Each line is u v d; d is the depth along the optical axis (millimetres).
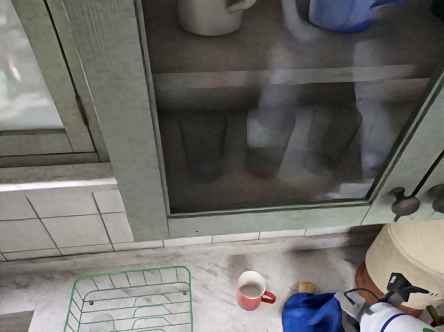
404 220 511
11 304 983
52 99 696
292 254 1118
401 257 814
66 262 1020
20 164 792
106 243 1008
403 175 430
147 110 315
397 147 400
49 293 1006
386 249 861
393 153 408
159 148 356
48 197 833
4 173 781
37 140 747
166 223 450
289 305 988
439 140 390
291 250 1125
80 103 682
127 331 939
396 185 444
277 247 1100
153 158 361
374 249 927
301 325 950
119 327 946
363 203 474
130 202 410
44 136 741
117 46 268
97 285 1026
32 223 900
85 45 265
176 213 445
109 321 956
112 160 356
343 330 954
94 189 778
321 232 1100
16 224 895
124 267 1068
